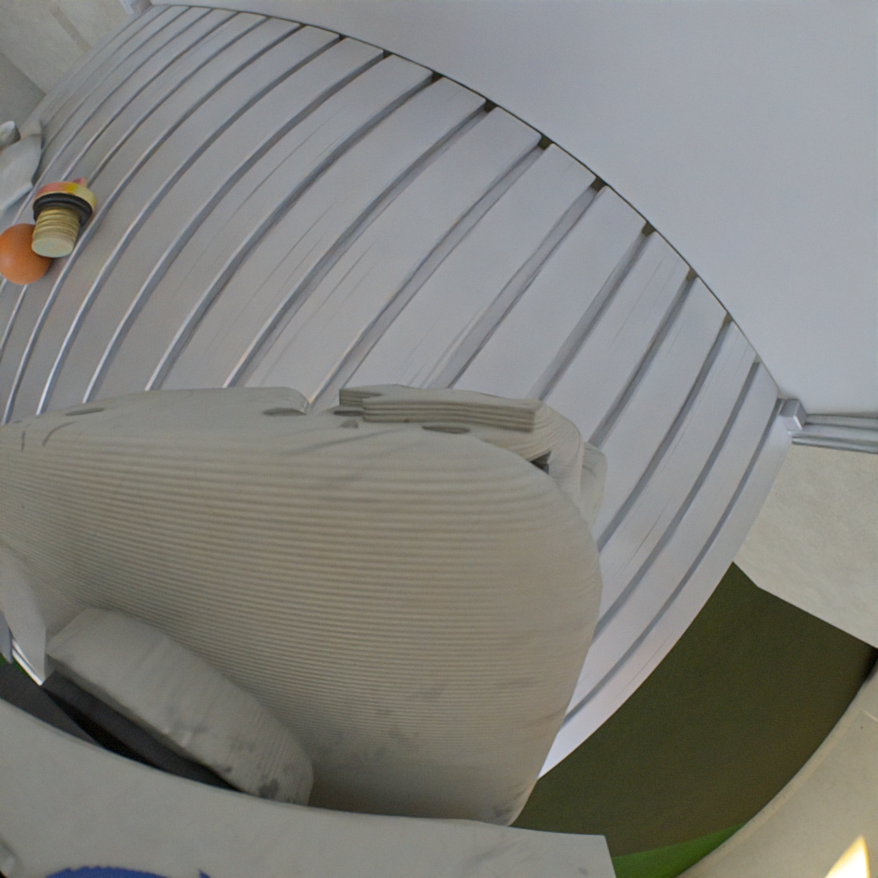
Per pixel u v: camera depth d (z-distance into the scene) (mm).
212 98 158
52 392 169
